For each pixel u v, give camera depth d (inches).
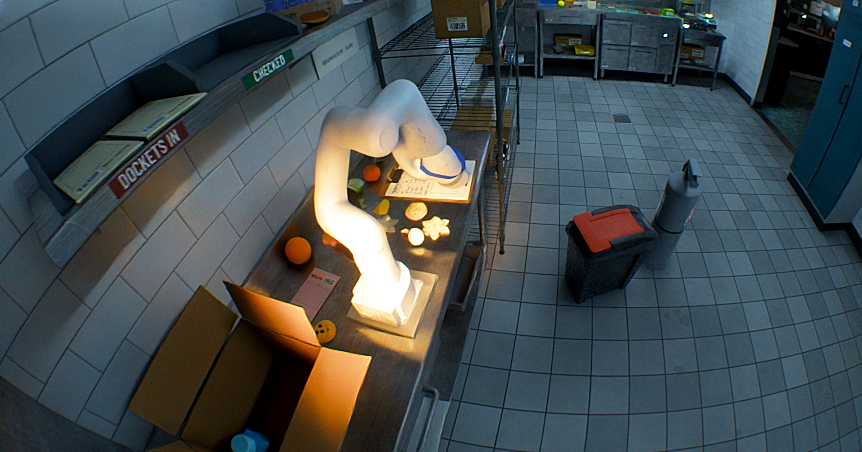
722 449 27.74
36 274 8.73
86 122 11.84
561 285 66.57
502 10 140.56
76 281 11.89
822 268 45.55
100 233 14.35
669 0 129.46
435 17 51.84
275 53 17.64
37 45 8.57
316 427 14.03
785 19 88.83
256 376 21.41
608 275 57.24
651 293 59.56
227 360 18.75
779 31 88.32
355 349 26.42
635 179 89.87
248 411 19.36
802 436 19.92
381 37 57.43
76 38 11.52
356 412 21.34
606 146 105.23
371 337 27.41
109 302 14.35
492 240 80.28
